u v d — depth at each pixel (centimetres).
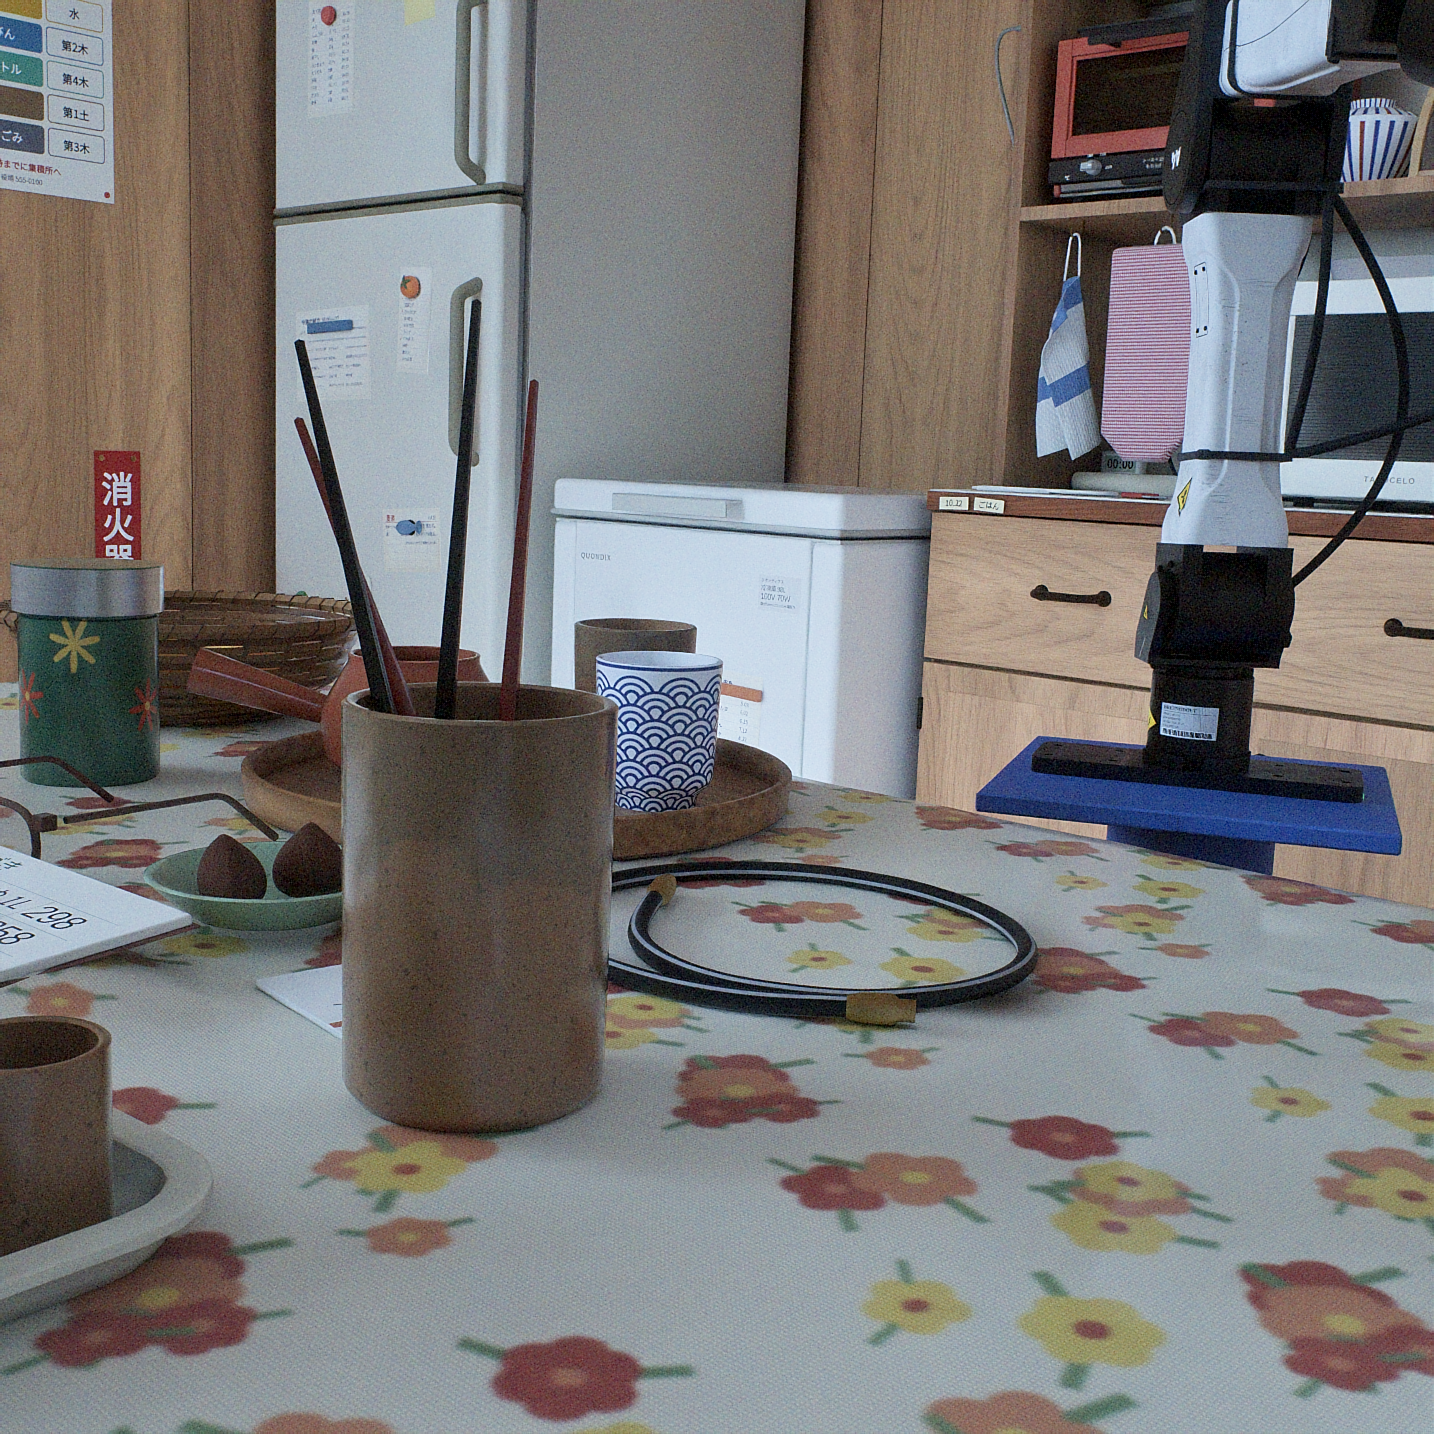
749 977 64.8
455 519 50.6
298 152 281.7
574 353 262.5
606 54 259.3
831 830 90.7
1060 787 103.7
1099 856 86.9
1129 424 222.6
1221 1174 48.3
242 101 286.0
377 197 268.2
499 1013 48.3
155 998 57.7
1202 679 104.7
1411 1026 62.1
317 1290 39.6
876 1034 58.8
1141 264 219.5
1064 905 77.2
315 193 279.4
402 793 47.4
